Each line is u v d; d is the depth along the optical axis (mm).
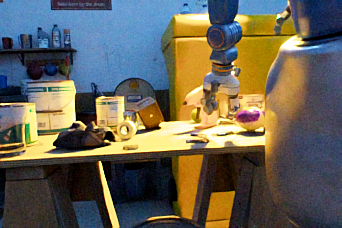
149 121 1049
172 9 3150
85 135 774
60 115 1052
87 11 3074
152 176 2913
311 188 364
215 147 733
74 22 3071
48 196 723
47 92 1028
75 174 1236
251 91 1735
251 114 901
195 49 1668
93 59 3116
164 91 3200
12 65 3048
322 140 345
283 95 394
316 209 361
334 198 336
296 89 366
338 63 308
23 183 718
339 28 314
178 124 1188
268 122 436
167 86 3208
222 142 789
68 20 3064
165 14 3148
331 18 315
